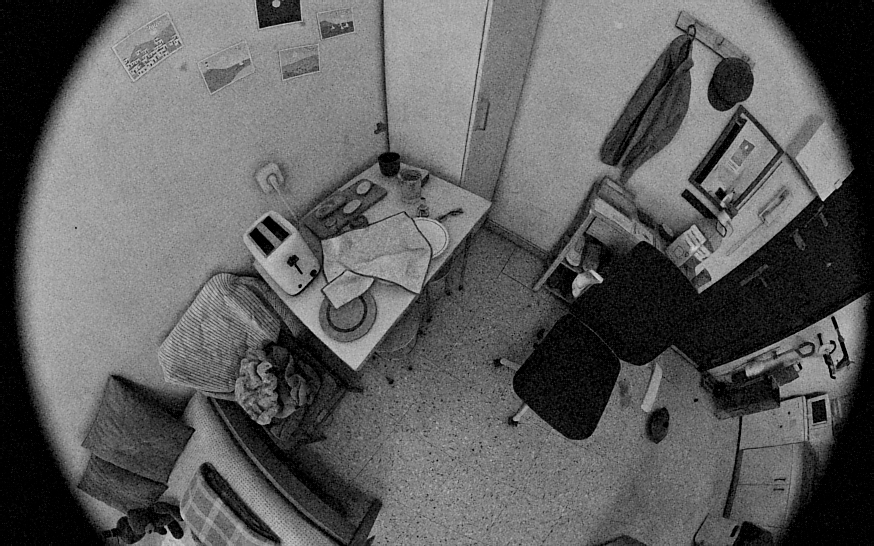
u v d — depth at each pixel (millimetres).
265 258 511
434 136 870
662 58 358
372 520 650
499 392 1229
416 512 837
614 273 753
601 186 947
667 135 580
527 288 1598
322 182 847
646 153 725
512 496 901
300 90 508
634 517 697
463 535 766
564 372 850
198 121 295
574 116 874
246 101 384
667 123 518
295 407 647
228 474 408
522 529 776
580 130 910
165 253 368
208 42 176
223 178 461
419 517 821
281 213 745
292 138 605
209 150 373
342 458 961
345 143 825
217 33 177
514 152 1246
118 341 238
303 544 344
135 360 302
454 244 800
